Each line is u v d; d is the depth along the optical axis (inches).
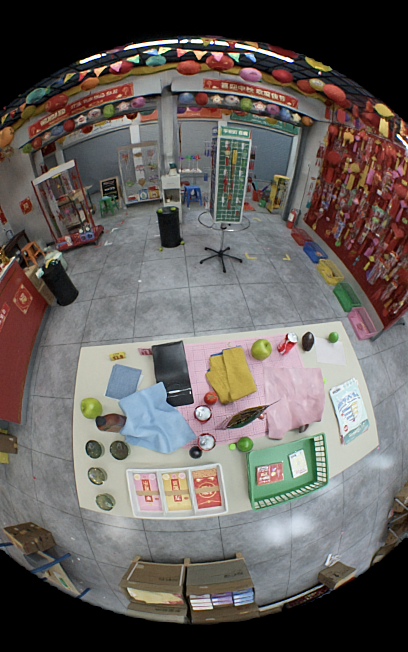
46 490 32.39
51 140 41.96
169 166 87.25
